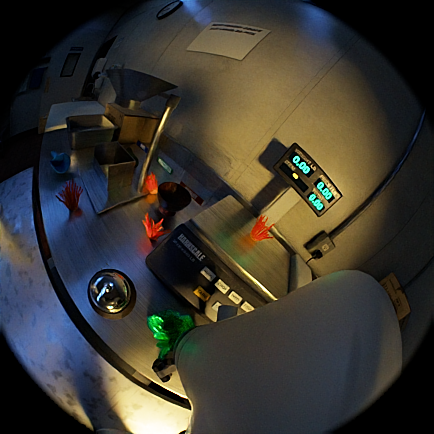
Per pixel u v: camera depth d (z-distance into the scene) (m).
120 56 0.444
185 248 0.291
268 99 0.386
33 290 0.083
